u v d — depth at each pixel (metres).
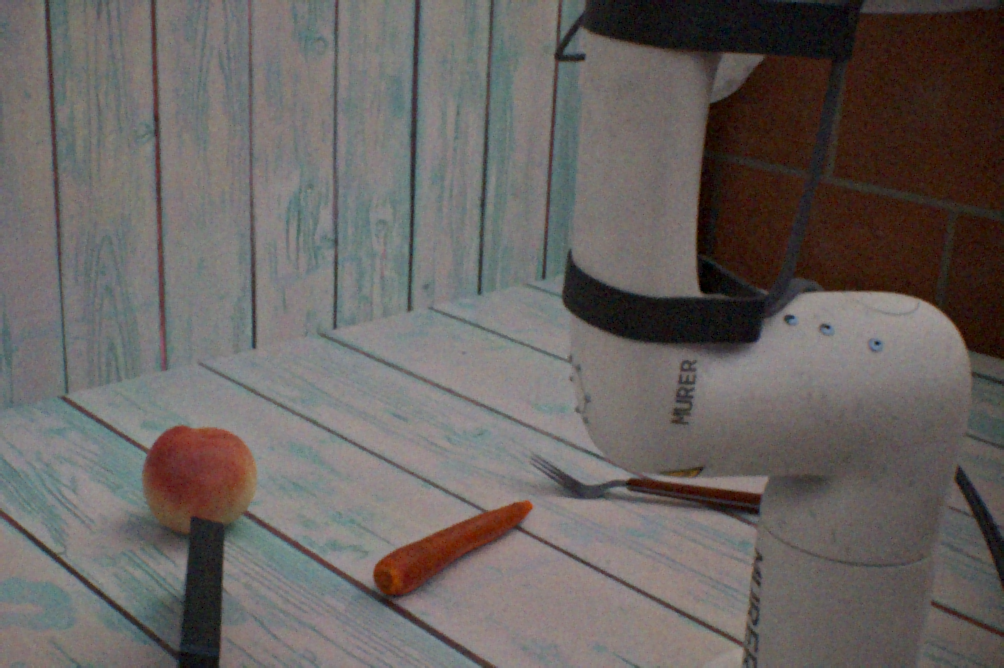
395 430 1.224
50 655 0.880
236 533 1.039
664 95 0.545
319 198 1.412
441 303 1.559
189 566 0.867
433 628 0.919
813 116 1.669
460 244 1.554
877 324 0.606
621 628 0.923
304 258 1.421
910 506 0.615
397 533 1.043
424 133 1.478
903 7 0.567
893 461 0.608
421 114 1.468
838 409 0.596
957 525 1.073
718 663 0.731
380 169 1.453
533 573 0.990
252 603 0.945
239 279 1.376
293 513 1.071
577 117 1.618
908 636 0.641
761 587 0.663
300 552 1.013
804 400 0.593
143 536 1.031
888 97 1.591
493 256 1.591
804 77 1.668
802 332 0.600
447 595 0.959
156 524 1.050
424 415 1.257
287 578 0.977
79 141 1.229
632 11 0.542
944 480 0.618
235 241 1.361
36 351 1.256
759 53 0.545
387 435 1.214
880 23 1.581
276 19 1.324
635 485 1.098
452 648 0.897
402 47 1.429
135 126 1.260
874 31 1.588
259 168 1.357
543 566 1.000
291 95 1.358
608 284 0.580
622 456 0.612
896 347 0.602
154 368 1.341
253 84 1.327
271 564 0.995
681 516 1.079
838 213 1.668
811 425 0.597
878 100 1.601
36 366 1.260
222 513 1.010
